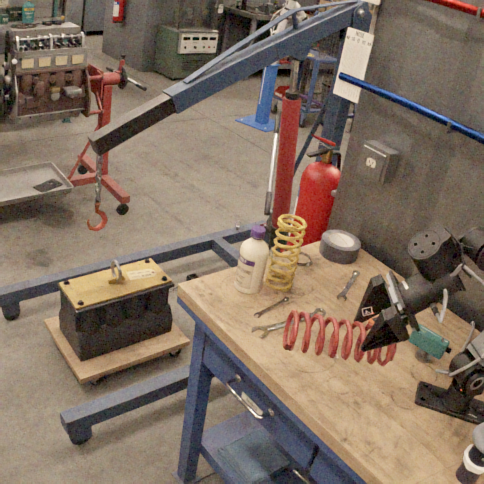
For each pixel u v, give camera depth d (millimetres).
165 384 1960
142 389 1918
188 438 1645
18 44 2632
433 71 1364
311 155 1736
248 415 1838
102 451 1845
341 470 1056
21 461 1727
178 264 2975
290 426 1168
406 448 998
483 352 1008
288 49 2018
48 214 3223
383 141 1534
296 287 1436
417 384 1166
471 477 909
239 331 1247
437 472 948
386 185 1580
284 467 1652
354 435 1016
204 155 4377
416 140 1469
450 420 1076
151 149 4334
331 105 2407
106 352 2133
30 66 2705
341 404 1087
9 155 3888
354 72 1485
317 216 1846
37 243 2933
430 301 860
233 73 1919
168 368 2280
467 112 1287
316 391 1112
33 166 3354
